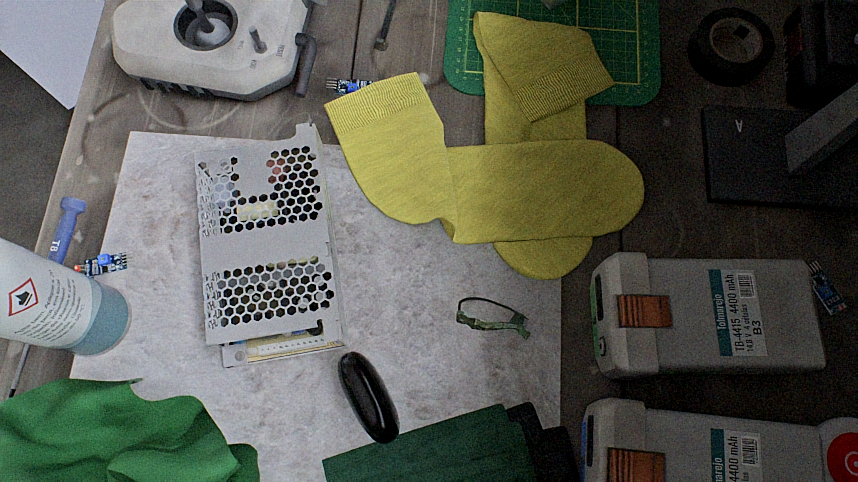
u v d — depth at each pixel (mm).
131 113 467
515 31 472
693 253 438
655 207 448
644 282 380
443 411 400
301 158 447
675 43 491
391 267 429
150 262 429
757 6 503
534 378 407
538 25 474
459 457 384
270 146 417
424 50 486
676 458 351
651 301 378
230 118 467
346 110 466
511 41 473
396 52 486
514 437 389
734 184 441
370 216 441
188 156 454
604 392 407
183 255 431
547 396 404
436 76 479
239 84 432
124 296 417
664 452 352
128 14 439
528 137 461
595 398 406
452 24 490
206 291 386
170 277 426
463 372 408
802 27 461
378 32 491
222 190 416
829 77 443
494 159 451
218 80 432
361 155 453
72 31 1198
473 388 405
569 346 416
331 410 400
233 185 431
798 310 380
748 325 376
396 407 401
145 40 433
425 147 443
